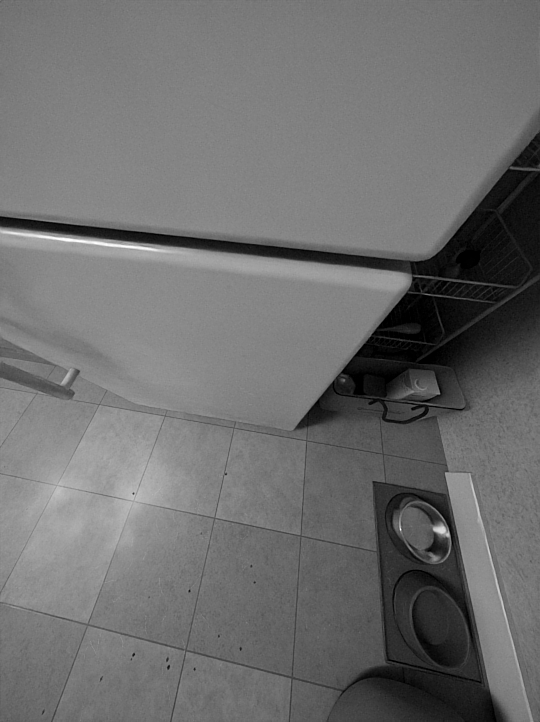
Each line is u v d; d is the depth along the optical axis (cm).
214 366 31.6
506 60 6.4
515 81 6.7
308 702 47.7
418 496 64.9
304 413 47.4
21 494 65.8
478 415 61.8
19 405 78.7
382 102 7.5
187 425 75.5
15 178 11.9
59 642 51.7
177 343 26.9
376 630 52.8
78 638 52.0
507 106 7.1
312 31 6.5
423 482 67.6
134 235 15.6
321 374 27.9
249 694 48.2
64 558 58.9
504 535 51.1
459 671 49.6
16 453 71.2
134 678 49.2
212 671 49.7
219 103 8.1
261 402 45.0
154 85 8.0
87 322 25.8
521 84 6.7
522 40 6.1
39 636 52.2
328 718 45.4
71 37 7.3
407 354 89.1
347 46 6.6
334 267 14.3
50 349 37.1
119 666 50.0
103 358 36.7
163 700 47.7
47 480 67.5
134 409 78.1
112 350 32.7
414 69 6.8
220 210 11.6
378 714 40.7
